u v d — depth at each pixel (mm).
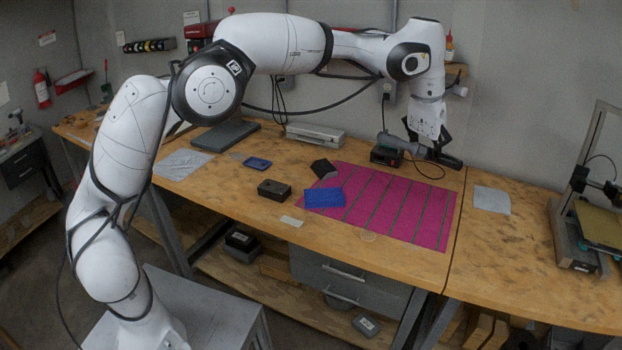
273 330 1531
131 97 380
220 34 424
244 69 416
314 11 1175
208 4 1384
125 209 482
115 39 1902
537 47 827
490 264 755
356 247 837
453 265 765
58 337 1269
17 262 1692
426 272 752
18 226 1820
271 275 1610
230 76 384
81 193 407
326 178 1116
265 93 1519
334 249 833
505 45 890
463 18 919
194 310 708
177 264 1674
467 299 694
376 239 862
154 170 1182
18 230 1779
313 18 1195
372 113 1305
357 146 1331
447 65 941
